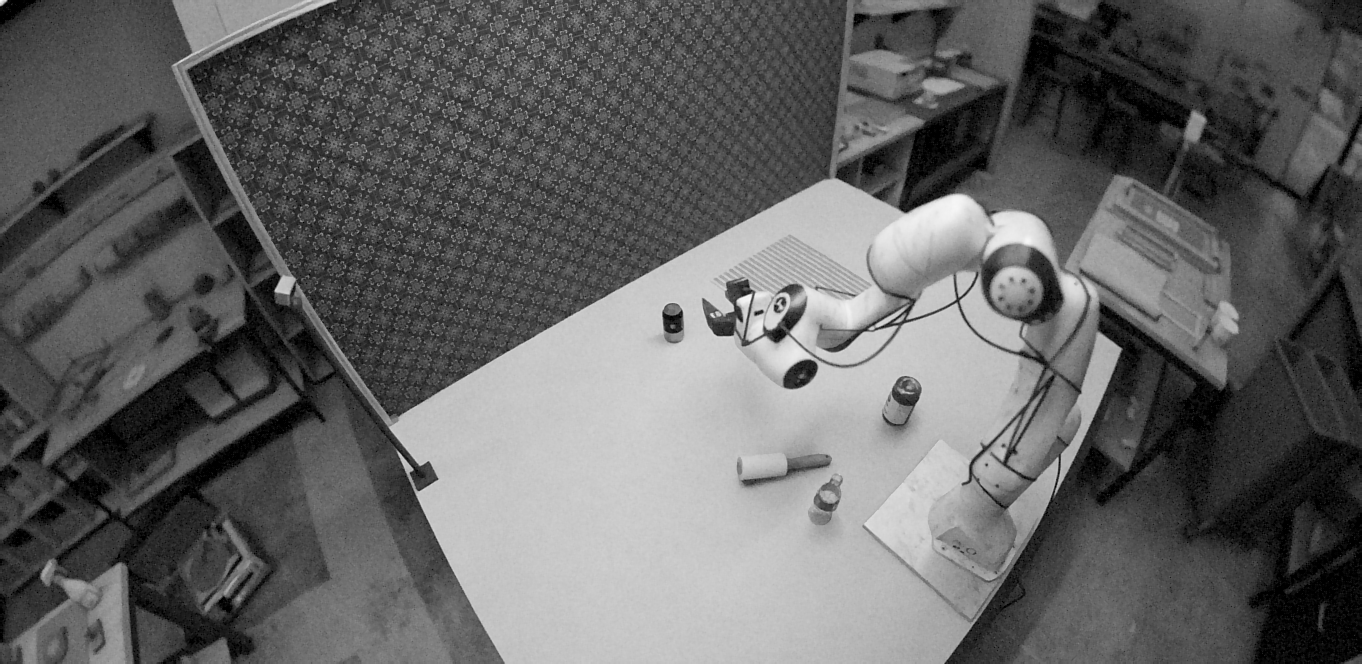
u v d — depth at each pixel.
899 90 2.594
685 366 1.337
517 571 0.979
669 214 1.526
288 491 2.009
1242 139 2.623
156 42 1.284
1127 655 1.190
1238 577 1.203
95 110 1.217
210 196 1.778
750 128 1.529
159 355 1.642
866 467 1.086
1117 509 1.608
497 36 0.906
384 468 2.095
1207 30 3.707
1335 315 1.428
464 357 1.328
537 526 1.050
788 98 1.556
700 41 1.220
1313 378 0.947
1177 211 1.655
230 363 1.956
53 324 1.423
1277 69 3.015
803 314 0.840
